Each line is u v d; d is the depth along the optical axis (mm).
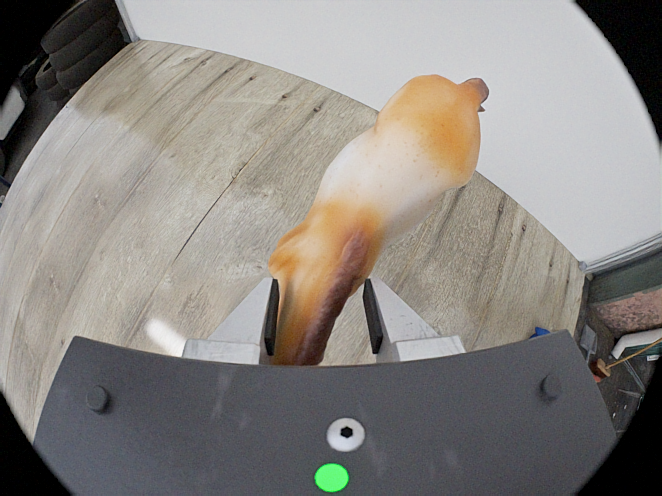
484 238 489
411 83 101
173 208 461
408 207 108
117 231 440
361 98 545
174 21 513
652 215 225
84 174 469
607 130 226
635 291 845
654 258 739
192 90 547
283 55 526
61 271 403
